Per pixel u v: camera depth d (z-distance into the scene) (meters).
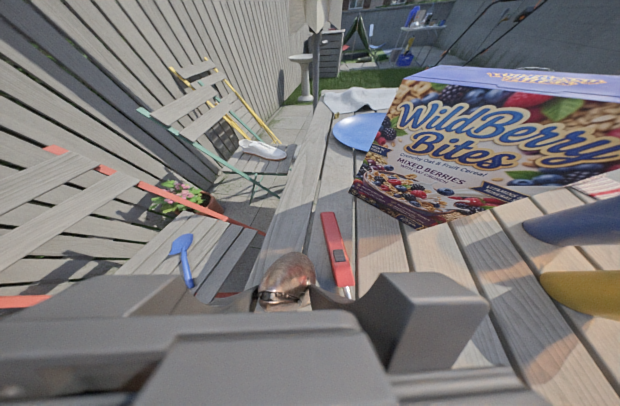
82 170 0.331
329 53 2.959
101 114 0.613
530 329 0.150
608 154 0.075
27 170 0.283
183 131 0.506
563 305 0.160
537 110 0.080
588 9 1.787
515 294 0.168
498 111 0.089
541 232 0.197
